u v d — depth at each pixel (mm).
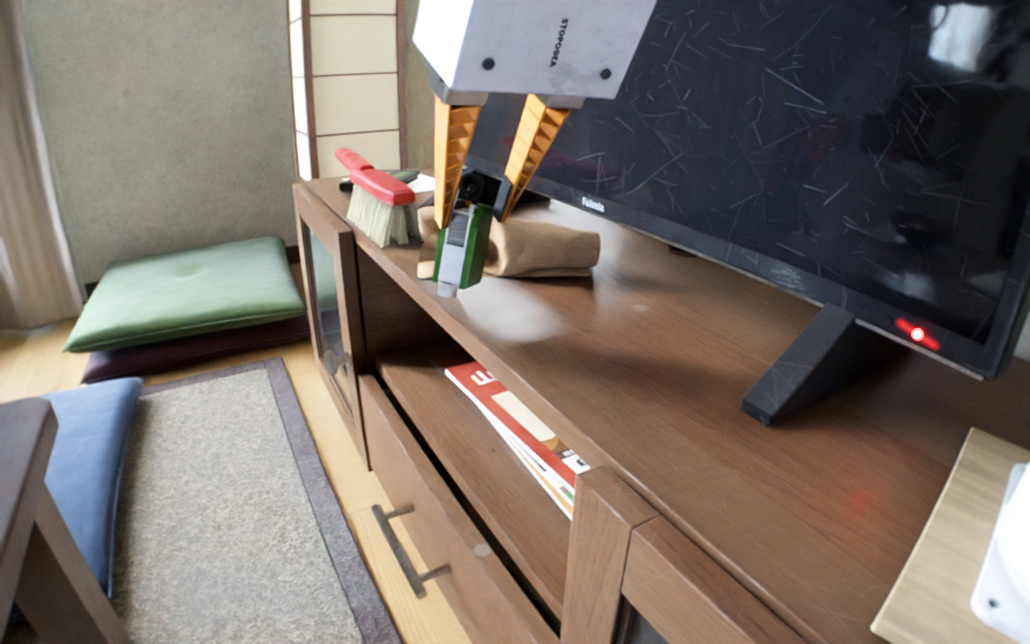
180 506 772
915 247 280
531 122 330
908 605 184
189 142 1490
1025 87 210
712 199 405
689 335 418
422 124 1448
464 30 237
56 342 1242
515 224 502
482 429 602
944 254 266
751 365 378
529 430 574
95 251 1447
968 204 249
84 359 1172
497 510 492
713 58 372
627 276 530
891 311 302
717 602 208
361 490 853
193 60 1406
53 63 1203
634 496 266
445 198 346
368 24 1183
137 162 1428
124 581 630
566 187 564
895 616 180
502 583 442
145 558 671
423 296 487
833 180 317
